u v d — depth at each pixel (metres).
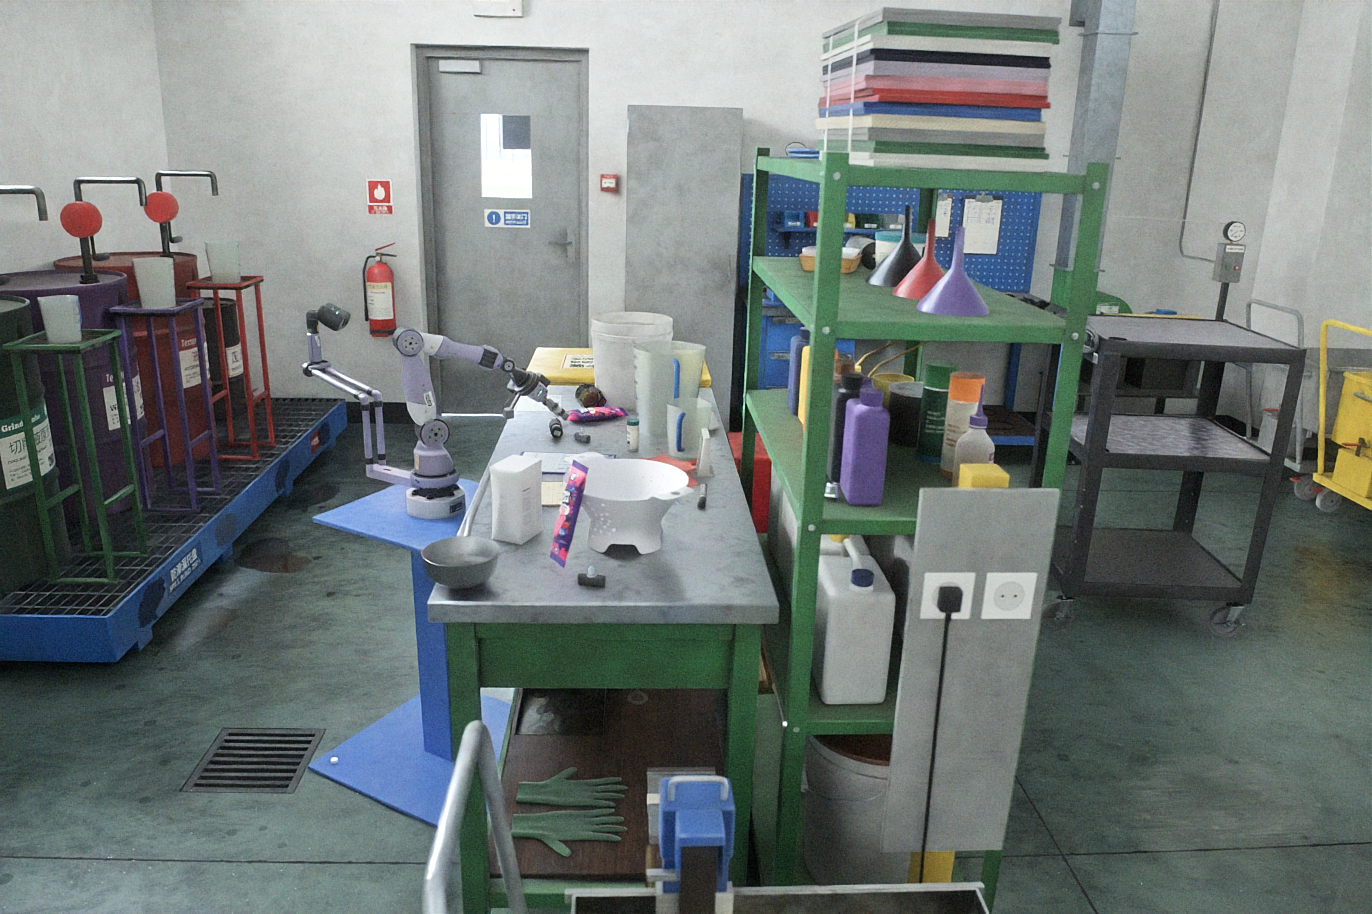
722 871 1.417
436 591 1.759
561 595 1.759
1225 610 3.445
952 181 1.521
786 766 1.832
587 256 5.673
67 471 3.561
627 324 3.112
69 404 3.506
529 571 1.852
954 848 1.723
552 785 2.268
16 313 2.983
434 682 2.601
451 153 5.519
